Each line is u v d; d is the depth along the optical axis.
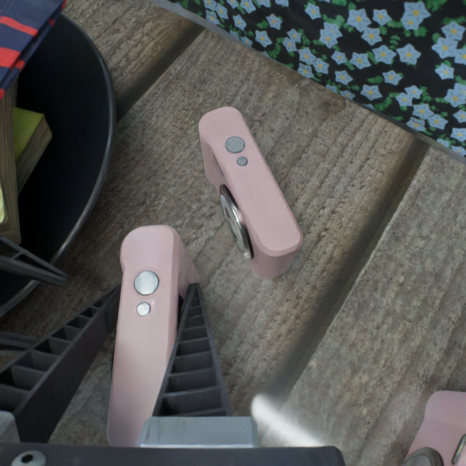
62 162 0.277
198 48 0.327
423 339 0.247
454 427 0.195
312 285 0.260
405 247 0.267
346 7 0.240
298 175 0.286
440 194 0.280
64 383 0.122
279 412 0.235
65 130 0.284
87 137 0.268
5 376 0.114
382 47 0.251
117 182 0.287
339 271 0.263
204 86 0.313
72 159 0.273
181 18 0.339
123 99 0.311
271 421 0.233
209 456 0.069
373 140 0.295
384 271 0.262
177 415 0.094
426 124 0.287
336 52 0.275
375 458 0.225
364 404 0.235
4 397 0.106
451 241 0.268
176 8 0.570
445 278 0.260
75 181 0.262
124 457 0.068
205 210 0.278
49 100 0.294
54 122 0.289
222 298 0.258
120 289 0.187
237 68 0.319
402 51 0.246
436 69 0.243
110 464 0.067
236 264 0.265
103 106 0.253
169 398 0.102
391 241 0.269
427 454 0.198
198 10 0.334
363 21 0.241
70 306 0.258
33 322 0.254
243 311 0.255
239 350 0.247
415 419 0.231
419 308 0.253
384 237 0.270
